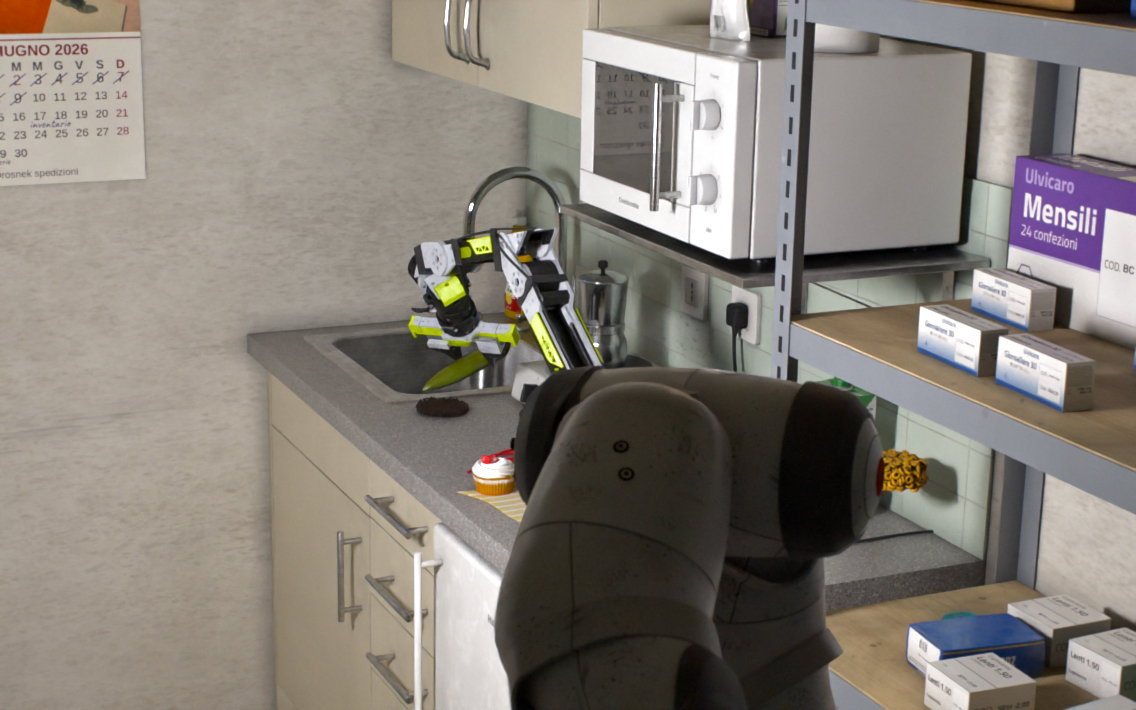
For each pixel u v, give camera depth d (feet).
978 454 8.848
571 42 10.104
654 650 3.093
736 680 3.160
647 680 3.059
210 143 12.293
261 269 12.635
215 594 13.057
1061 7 6.311
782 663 4.054
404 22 12.338
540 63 10.485
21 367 12.145
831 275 8.293
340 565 11.281
